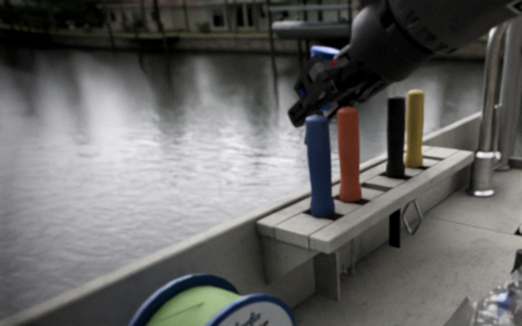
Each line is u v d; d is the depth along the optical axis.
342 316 0.529
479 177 0.871
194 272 0.408
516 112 1.027
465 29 0.392
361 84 0.476
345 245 0.608
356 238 0.628
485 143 0.852
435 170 0.607
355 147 0.479
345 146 0.475
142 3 45.884
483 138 0.850
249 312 0.310
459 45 0.416
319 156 0.437
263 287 0.489
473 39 0.412
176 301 0.318
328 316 0.529
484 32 0.407
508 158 1.031
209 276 0.348
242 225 0.444
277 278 0.477
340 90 0.481
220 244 0.426
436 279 0.603
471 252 0.672
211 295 0.324
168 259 0.383
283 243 0.453
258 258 0.473
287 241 0.443
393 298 0.562
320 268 0.503
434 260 0.650
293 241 0.438
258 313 0.318
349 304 0.551
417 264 0.640
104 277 0.350
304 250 0.441
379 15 0.419
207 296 0.323
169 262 0.384
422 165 0.630
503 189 0.921
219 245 0.426
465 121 0.878
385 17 0.419
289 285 0.526
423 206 0.795
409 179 0.575
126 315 0.361
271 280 0.484
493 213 0.807
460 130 0.861
